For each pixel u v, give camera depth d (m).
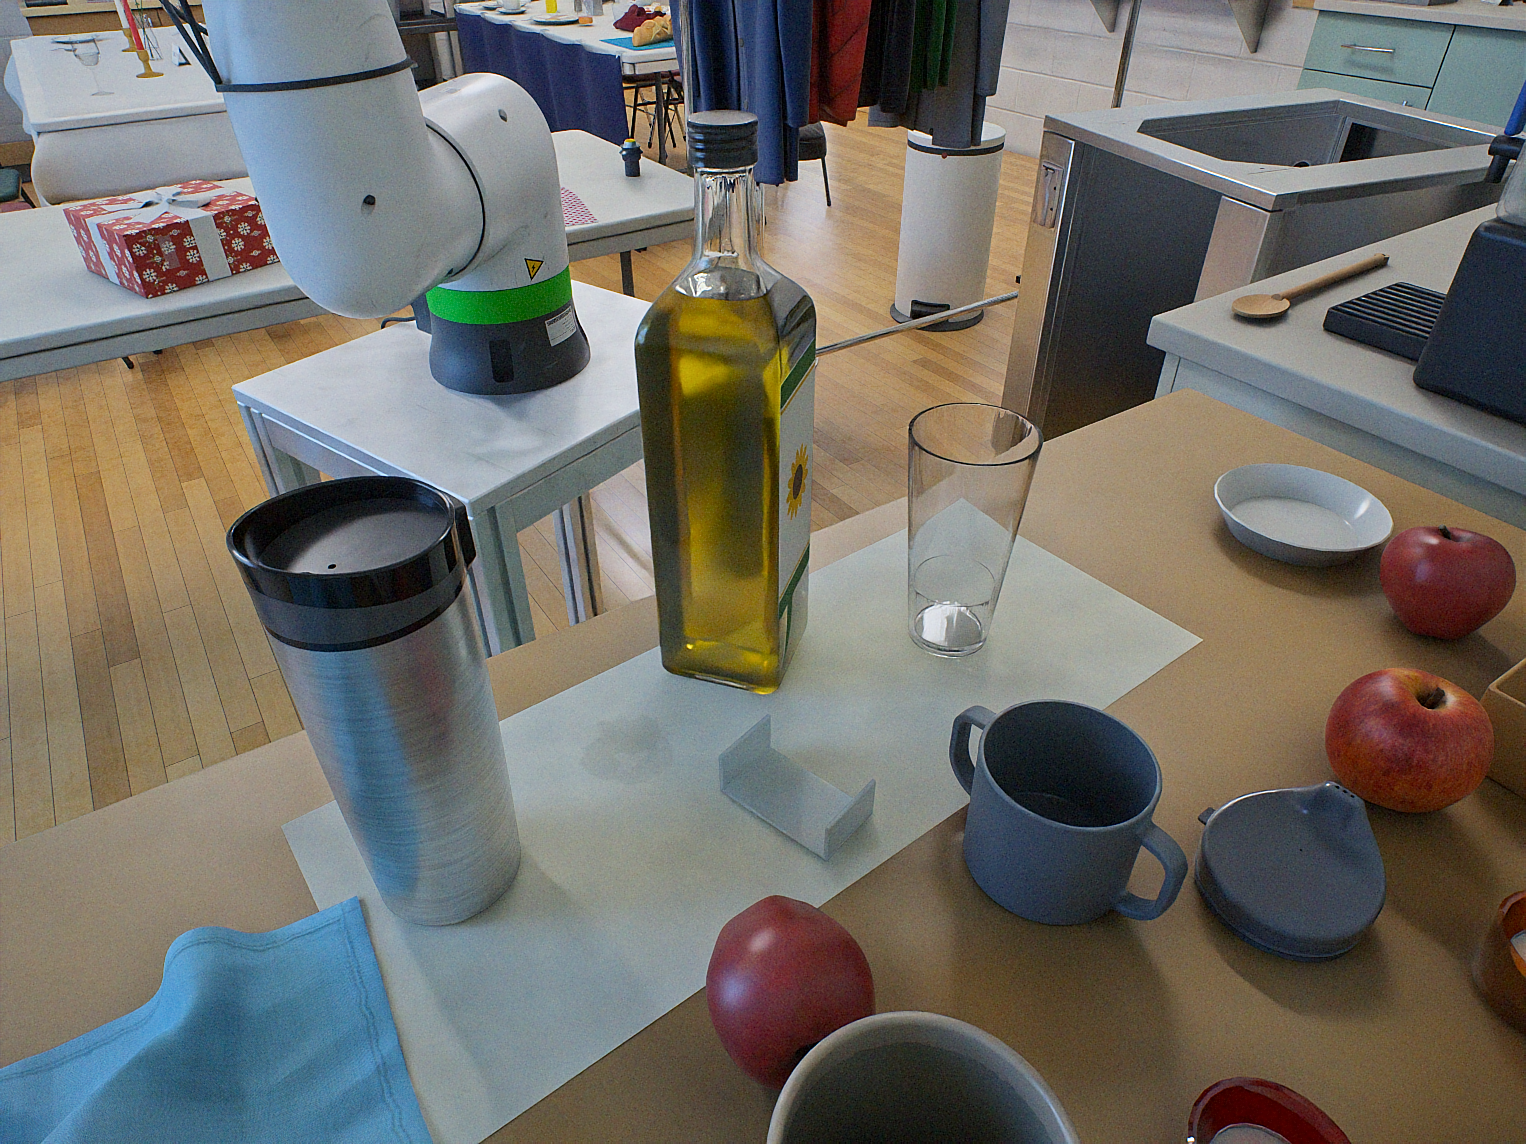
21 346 1.432
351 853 0.484
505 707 0.567
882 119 2.538
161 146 2.779
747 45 2.048
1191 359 1.010
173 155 2.800
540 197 0.838
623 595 2.124
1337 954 0.430
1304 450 0.799
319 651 0.344
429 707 0.372
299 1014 0.416
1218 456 0.792
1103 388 2.253
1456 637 0.593
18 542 2.315
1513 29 2.805
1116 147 1.770
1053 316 2.090
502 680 0.585
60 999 0.424
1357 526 0.699
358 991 0.423
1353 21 3.154
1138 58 4.452
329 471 0.889
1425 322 0.951
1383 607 0.633
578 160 2.222
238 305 1.564
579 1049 0.403
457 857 0.423
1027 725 0.477
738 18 2.066
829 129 5.703
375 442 0.835
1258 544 0.675
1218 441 0.812
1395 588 0.601
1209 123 1.953
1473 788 0.469
